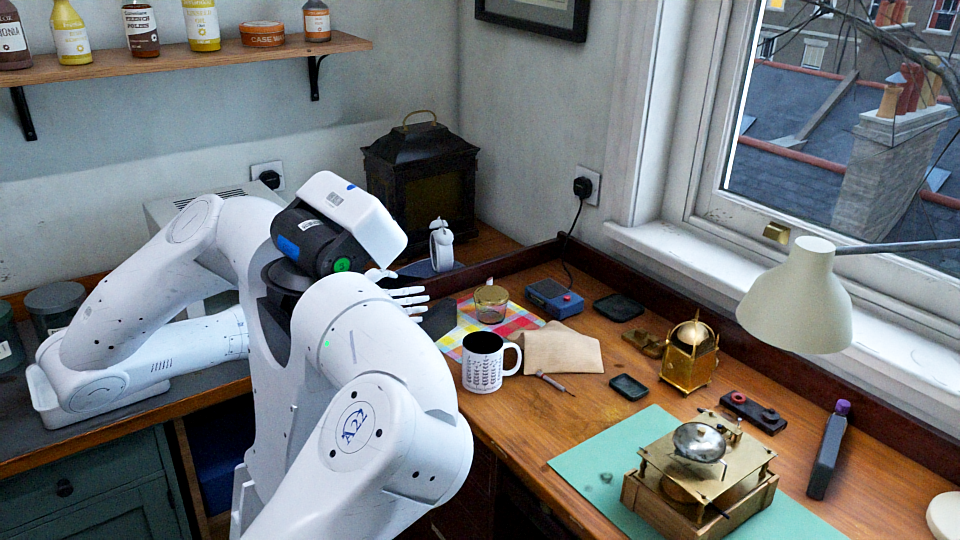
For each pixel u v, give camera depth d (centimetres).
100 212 165.6
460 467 57.7
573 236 186.9
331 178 74.1
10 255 157.8
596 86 165.2
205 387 142.6
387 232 70.3
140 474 143.4
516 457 119.9
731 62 148.0
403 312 65.4
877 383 126.0
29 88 147.2
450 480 57.1
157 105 163.7
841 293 87.8
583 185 173.5
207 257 86.1
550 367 141.3
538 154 189.7
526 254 179.2
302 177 193.6
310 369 66.8
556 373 141.7
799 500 112.6
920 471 119.2
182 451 147.2
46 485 132.2
